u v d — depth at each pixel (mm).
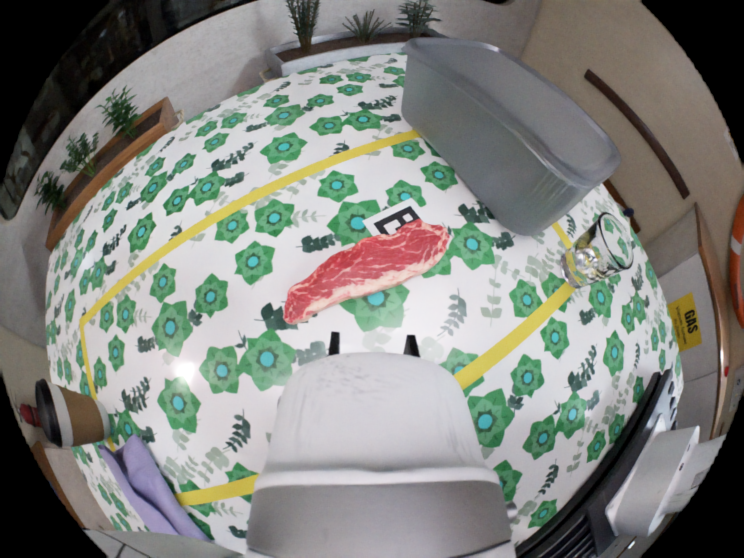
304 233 217
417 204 234
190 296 192
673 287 392
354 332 192
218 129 266
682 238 401
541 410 176
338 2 425
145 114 369
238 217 220
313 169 242
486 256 221
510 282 214
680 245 397
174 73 374
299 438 66
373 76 318
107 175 314
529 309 206
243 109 281
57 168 229
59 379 124
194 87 460
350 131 265
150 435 142
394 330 195
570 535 90
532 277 217
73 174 314
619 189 802
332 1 415
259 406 168
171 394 161
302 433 67
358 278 196
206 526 116
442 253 208
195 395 164
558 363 190
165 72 349
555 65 721
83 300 174
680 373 181
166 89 399
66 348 146
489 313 203
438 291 207
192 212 220
